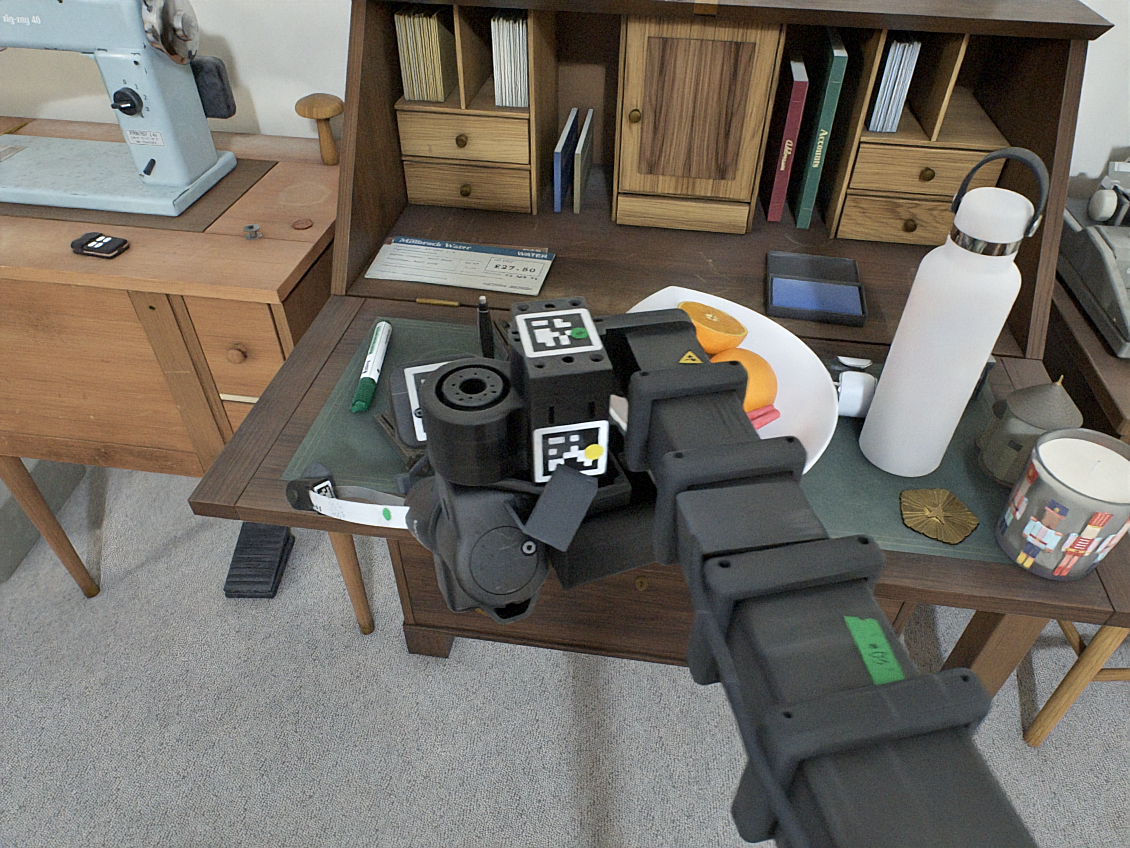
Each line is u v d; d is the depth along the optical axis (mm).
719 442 280
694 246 1006
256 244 978
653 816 1194
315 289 1013
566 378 291
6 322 1010
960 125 972
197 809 1190
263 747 1265
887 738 189
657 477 304
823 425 653
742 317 770
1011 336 863
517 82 969
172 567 1536
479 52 1017
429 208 1074
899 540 637
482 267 947
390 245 984
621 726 1303
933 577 610
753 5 801
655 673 1379
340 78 1195
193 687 1342
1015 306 869
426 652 1389
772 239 1024
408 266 946
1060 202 818
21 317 1001
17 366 1061
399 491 490
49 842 1150
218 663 1378
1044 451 598
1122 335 862
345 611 1465
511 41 939
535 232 1027
